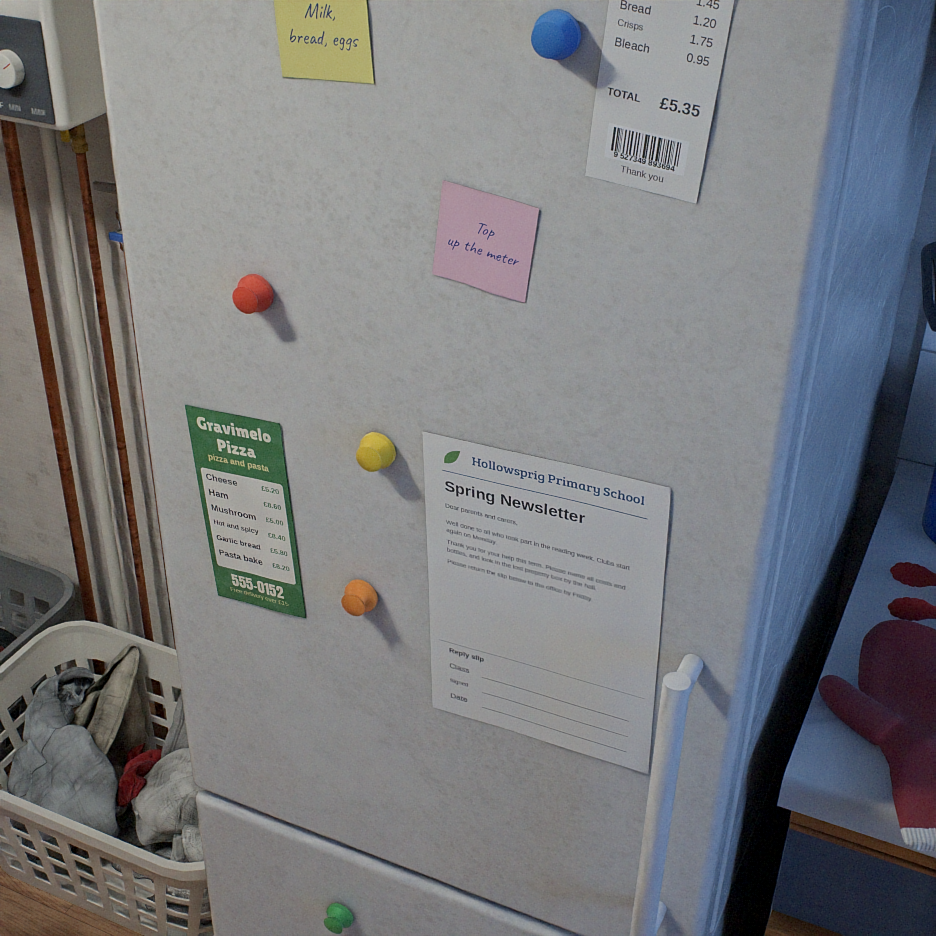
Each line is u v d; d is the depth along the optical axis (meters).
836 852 1.267
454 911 1.397
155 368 1.195
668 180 0.901
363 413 1.117
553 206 0.949
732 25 0.834
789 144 0.855
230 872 1.541
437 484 1.119
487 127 0.940
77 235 2.093
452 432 1.087
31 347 2.264
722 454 0.989
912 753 1.213
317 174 1.021
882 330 1.412
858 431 1.442
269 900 1.535
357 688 1.290
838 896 1.293
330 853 1.442
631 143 0.899
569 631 1.137
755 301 0.918
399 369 1.079
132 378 2.196
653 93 0.875
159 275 1.139
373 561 1.197
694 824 1.187
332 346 1.096
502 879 1.338
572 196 0.939
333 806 1.397
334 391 1.119
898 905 1.266
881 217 1.153
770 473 0.981
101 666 2.532
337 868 1.448
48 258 2.144
